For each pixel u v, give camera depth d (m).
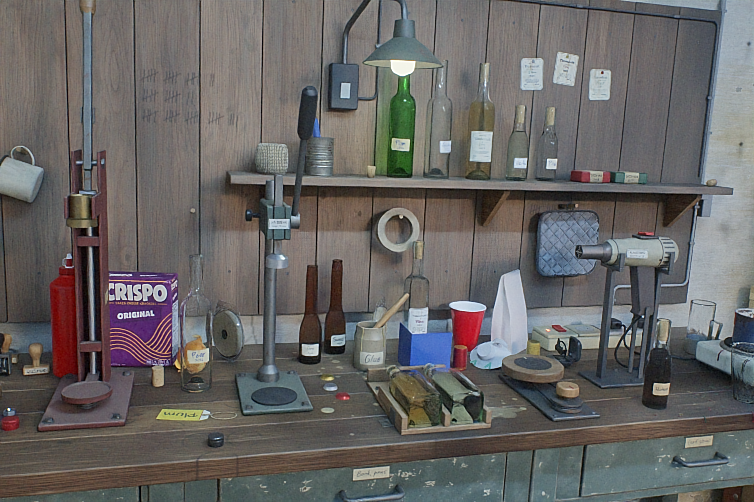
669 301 2.073
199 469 1.153
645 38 1.895
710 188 1.862
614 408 1.451
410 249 1.819
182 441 1.213
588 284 1.986
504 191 1.726
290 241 1.729
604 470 1.425
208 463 1.156
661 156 1.976
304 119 1.213
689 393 1.562
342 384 1.519
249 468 1.177
